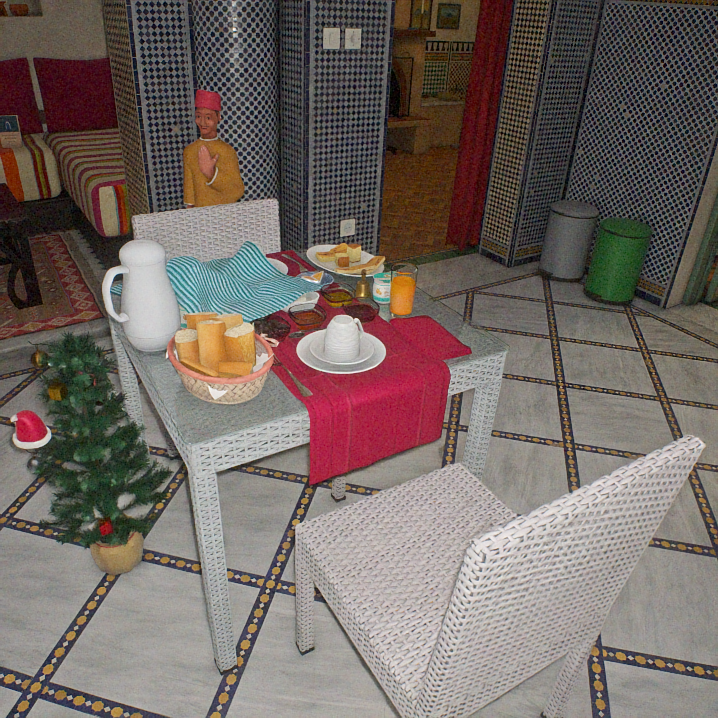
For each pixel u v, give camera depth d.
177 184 2.868
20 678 1.436
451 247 4.177
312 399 1.212
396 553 1.267
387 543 1.290
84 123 4.283
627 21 3.194
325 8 2.489
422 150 6.765
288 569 1.770
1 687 1.412
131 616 1.608
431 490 1.435
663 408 2.571
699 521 1.992
